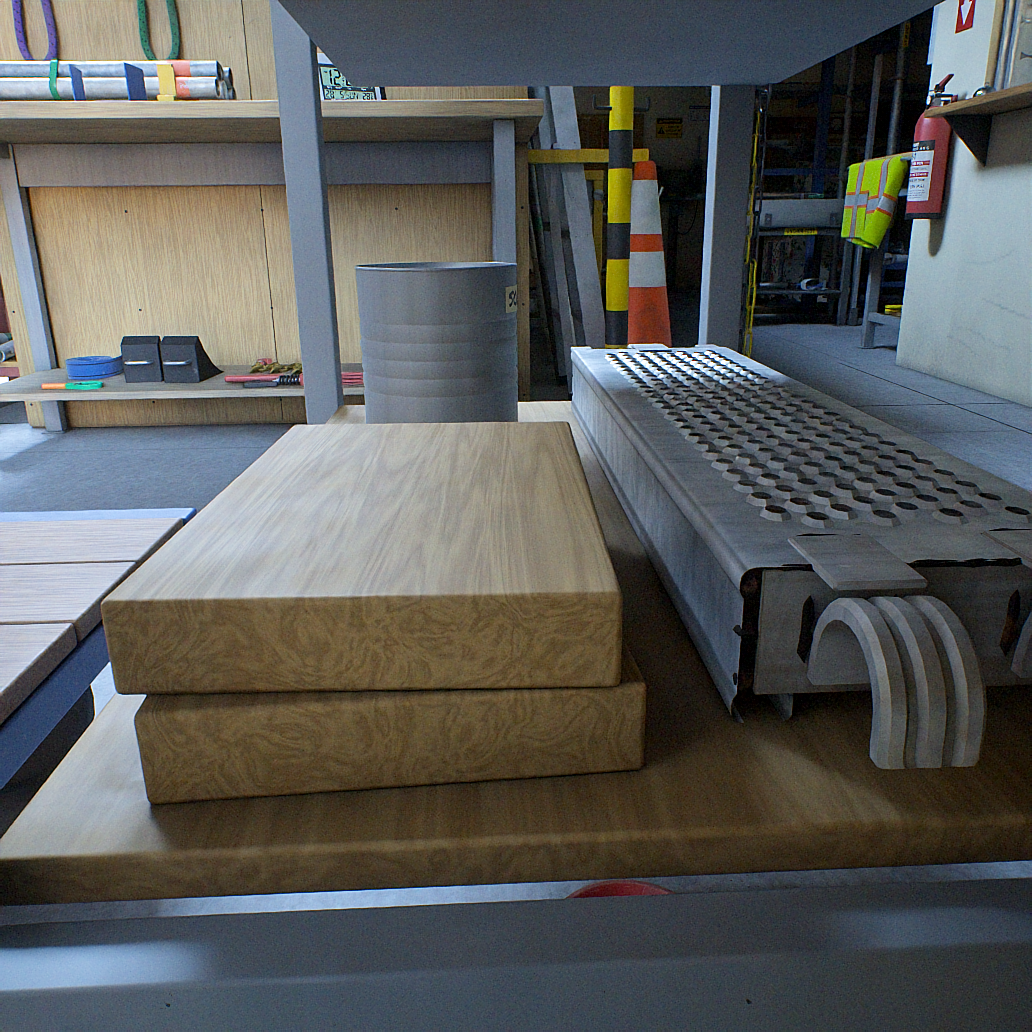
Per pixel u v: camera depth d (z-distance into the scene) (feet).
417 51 2.473
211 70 7.146
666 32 2.266
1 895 0.959
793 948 0.903
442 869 0.978
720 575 1.249
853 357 13.579
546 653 1.020
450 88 8.384
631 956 0.895
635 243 8.409
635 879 2.749
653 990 0.899
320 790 1.047
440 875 0.980
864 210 13.210
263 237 8.719
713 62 2.686
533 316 14.104
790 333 16.703
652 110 26.957
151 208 8.583
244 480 1.467
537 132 9.958
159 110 6.415
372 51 2.466
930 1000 0.923
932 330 11.781
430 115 6.519
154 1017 0.877
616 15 2.079
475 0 1.929
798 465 1.597
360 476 1.483
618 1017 0.908
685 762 1.106
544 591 1.005
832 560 1.124
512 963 0.888
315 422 3.420
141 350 7.890
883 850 1.000
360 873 0.974
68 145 8.187
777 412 2.032
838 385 11.212
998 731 1.167
